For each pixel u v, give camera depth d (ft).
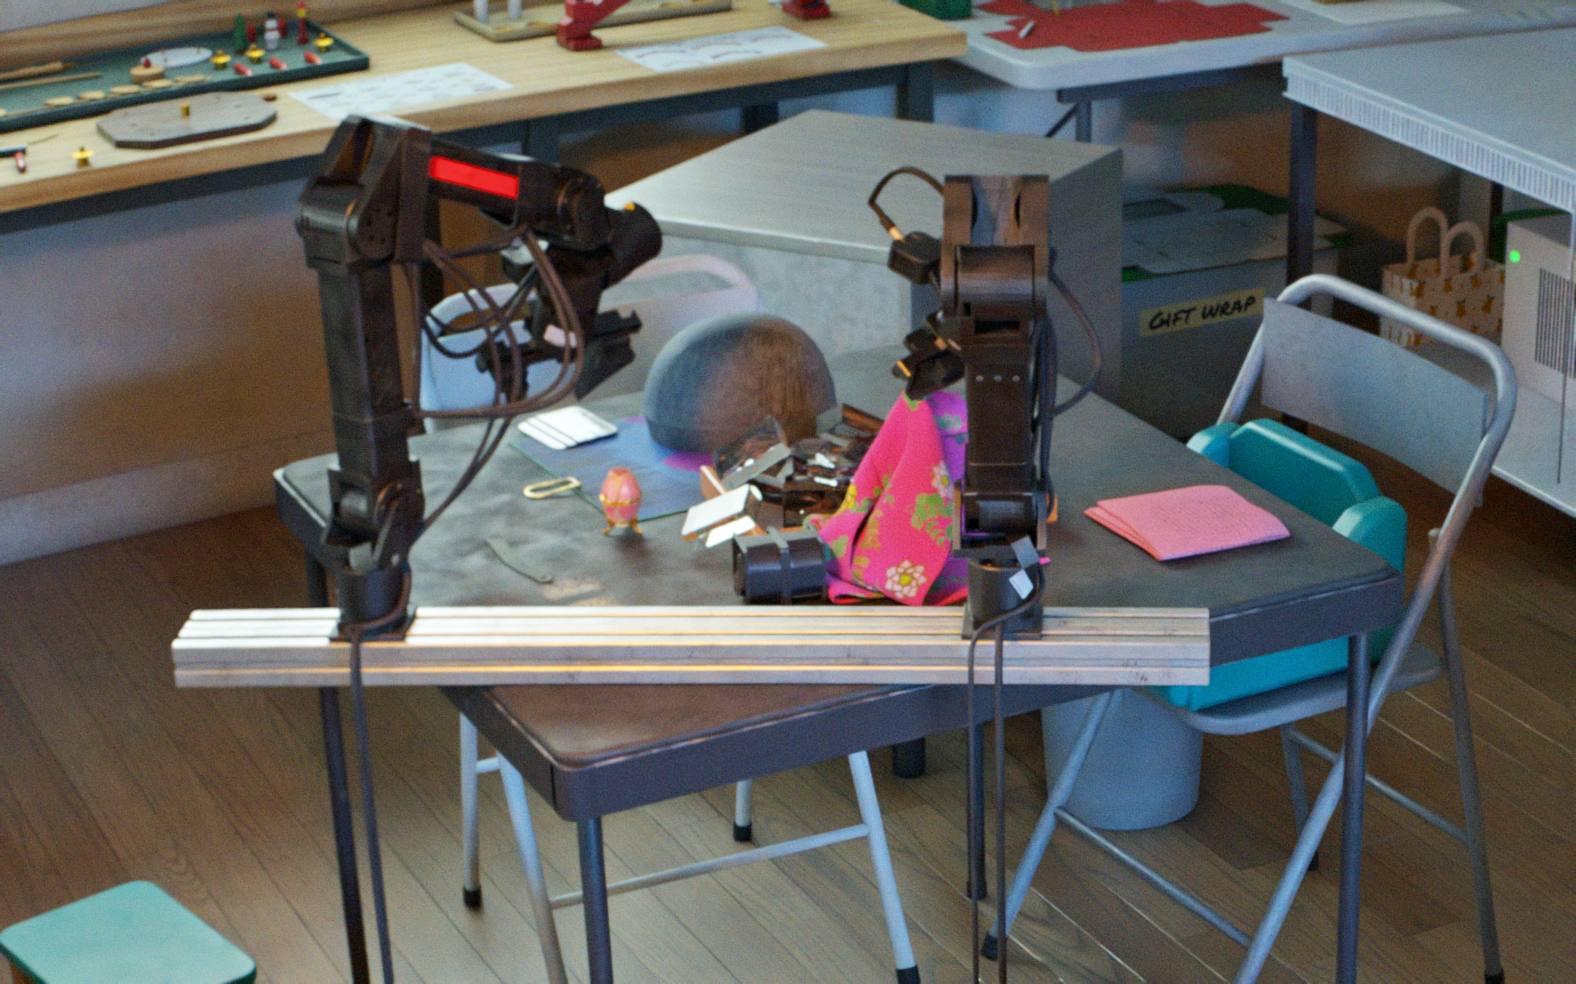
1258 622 9.810
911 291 12.777
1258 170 19.538
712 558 9.986
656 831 13.550
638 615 9.255
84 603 15.665
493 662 9.105
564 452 10.803
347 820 11.332
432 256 8.680
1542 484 15.335
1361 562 10.070
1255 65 16.411
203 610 15.588
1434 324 11.534
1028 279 8.291
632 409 11.210
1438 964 12.720
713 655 9.101
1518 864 13.490
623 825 13.593
